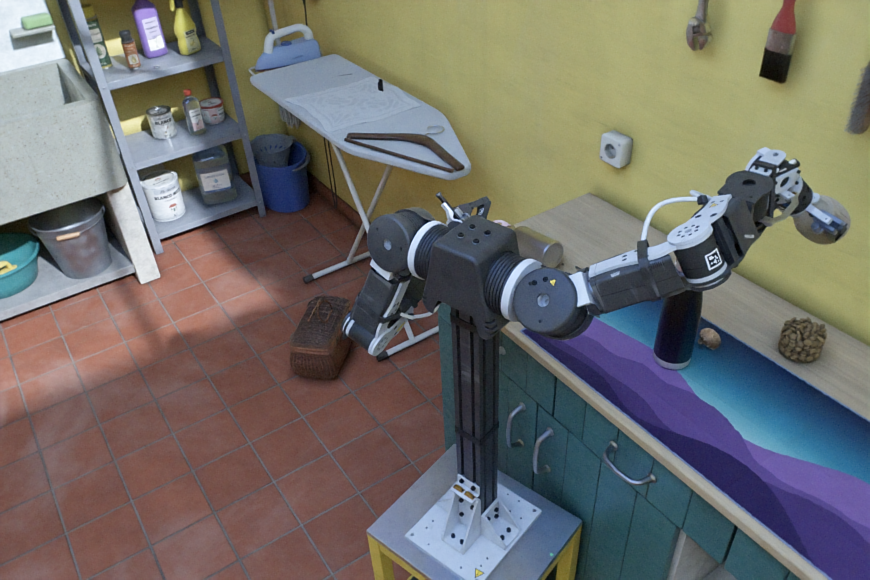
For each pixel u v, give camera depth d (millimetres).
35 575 2098
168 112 3267
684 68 1577
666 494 1315
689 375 1402
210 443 2461
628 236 1793
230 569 2081
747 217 1015
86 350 2879
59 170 2720
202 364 2779
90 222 2965
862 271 1411
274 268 3261
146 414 2584
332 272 3214
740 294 1592
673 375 1404
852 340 1458
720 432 1288
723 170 1594
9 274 2926
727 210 998
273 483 2315
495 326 1161
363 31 2723
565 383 1430
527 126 2115
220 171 3447
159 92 3374
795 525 1133
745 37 1428
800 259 1517
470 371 1291
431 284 1193
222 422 2535
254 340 2874
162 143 3279
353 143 2229
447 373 1937
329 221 3555
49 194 2743
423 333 2818
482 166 2397
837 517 1140
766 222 1055
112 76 2964
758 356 1434
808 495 1175
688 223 1013
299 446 2430
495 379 1339
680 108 1628
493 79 2165
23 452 2472
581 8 1761
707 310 1555
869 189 1337
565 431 1532
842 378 1377
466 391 1332
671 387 1379
